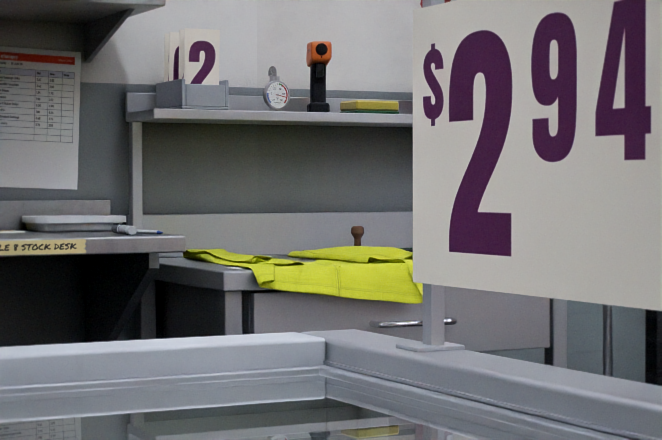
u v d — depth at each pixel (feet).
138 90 9.994
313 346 4.699
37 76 9.669
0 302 9.597
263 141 10.420
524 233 3.909
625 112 3.522
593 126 3.635
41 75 9.681
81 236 8.504
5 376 4.254
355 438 3.414
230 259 8.995
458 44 4.193
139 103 9.889
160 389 4.241
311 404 3.945
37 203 9.648
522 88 3.909
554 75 3.779
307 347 4.690
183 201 10.157
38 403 3.973
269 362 4.631
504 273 3.997
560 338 9.541
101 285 9.545
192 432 3.501
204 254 9.433
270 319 8.568
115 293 9.292
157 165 10.066
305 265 8.840
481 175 4.094
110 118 9.909
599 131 3.613
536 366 3.964
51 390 4.225
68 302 9.803
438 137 4.298
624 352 11.895
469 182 4.150
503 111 3.991
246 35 10.345
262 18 10.397
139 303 9.803
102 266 9.521
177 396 4.100
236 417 3.726
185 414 3.777
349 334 4.825
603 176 3.601
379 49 10.825
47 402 3.991
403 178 10.938
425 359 4.177
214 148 10.253
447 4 4.244
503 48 3.988
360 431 3.511
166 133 10.091
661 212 3.408
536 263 3.861
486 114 4.067
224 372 4.521
